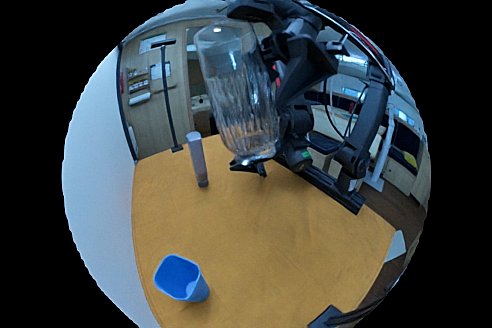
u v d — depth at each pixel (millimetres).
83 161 144
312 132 2140
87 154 164
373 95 219
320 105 1936
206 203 404
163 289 142
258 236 317
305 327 136
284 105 140
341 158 318
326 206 374
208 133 3063
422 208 865
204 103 3062
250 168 425
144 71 1006
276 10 98
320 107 1765
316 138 1574
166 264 175
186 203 404
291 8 86
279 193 428
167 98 548
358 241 268
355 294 162
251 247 295
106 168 264
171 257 181
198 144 350
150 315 129
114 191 285
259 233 323
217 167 552
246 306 190
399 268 493
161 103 1327
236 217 364
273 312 176
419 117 755
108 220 201
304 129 324
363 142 262
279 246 293
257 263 264
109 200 238
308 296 193
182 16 704
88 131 168
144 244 283
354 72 1652
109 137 316
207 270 250
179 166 570
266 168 536
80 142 130
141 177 518
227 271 250
